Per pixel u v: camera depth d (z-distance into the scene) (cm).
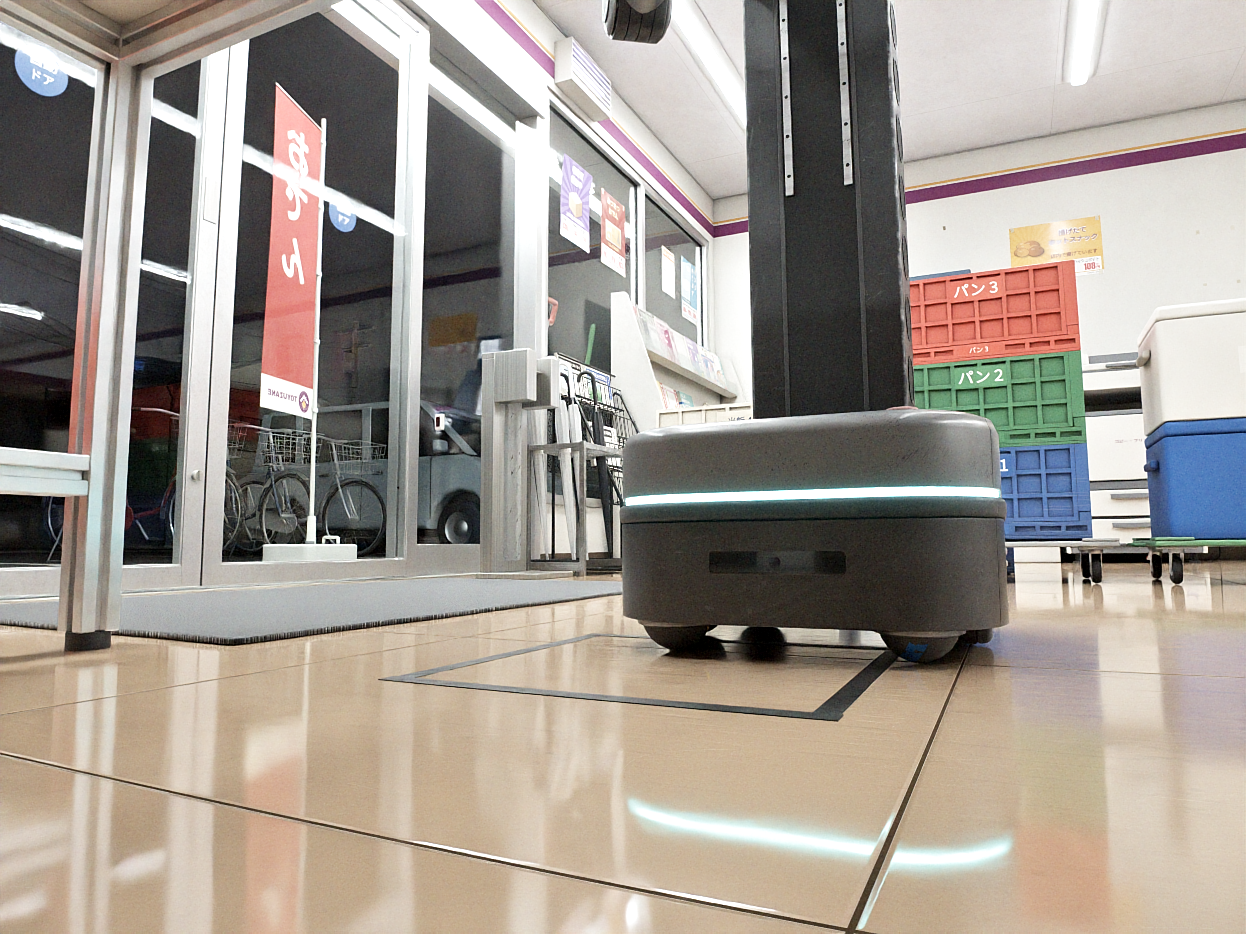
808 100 113.9
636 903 26.8
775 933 24.6
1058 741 47.8
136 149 98.5
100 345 93.5
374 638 103.1
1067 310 225.8
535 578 269.6
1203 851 30.4
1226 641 92.8
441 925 25.3
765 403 112.7
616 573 321.7
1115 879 28.1
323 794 38.7
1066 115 481.1
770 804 37.0
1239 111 460.2
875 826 33.9
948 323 239.5
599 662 81.8
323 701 61.7
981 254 516.5
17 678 71.4
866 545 77.1
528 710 58.4
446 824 34.5
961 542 76.2
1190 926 24.5
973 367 235.4
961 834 32.8
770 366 112.9
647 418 414.5
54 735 50.1
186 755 45.7
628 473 92.4
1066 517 221.4
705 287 583.3
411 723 54.2
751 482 82.6
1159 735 48.8
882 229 107.9
